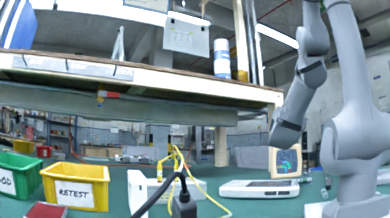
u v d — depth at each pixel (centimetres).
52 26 402.0
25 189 23.5
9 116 392.4
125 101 76.8
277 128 52.5
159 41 389.1
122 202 37.9
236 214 32.9
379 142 17.9
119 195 43.3
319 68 41.2
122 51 107.5
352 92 21.5
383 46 302.4
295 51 402.9
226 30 481.3
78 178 28.5
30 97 58.1
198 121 90.0
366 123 19.1
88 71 52.4
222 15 273.6
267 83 646.0
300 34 40.2
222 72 84.8
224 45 87.6
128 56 600.2
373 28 323.7
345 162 19.1
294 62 553.7
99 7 126.8
